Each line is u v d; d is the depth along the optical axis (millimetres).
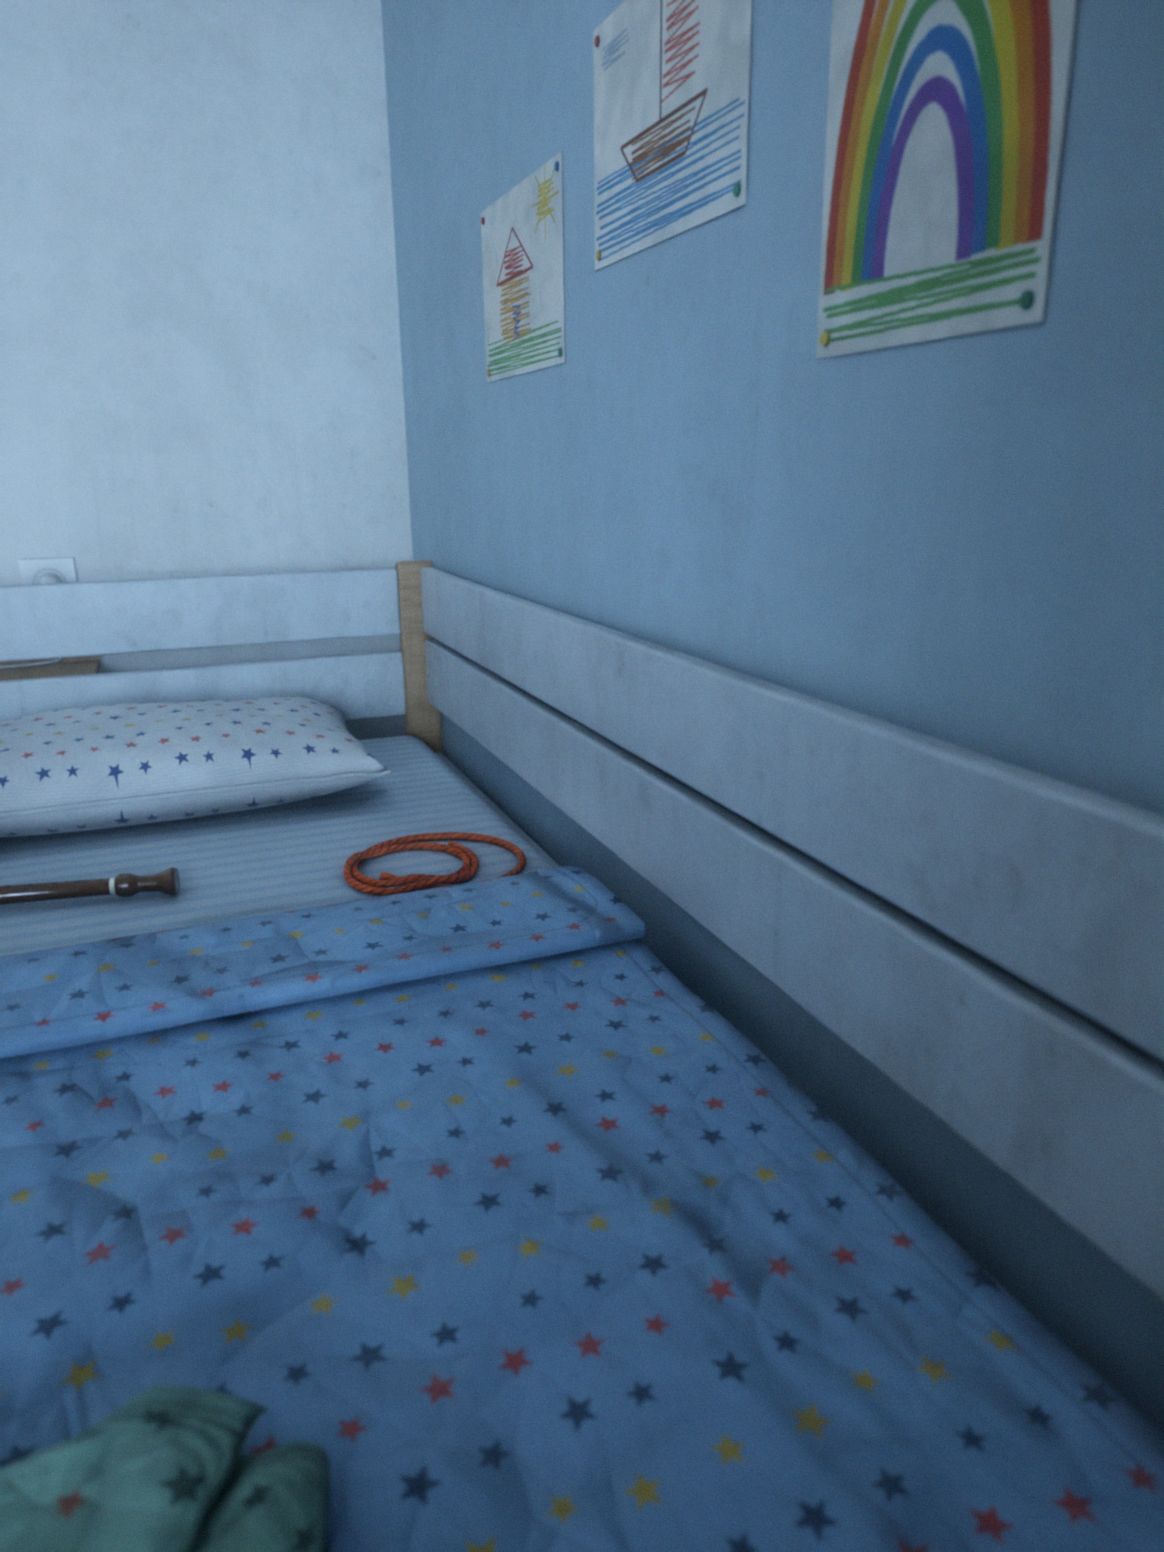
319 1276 557
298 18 1689
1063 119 526
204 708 1439
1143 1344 573
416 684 1793
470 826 1304
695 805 901
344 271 1811
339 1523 426
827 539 755
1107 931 505
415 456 1870
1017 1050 572
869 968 691
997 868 570
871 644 722
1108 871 501
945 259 612
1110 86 502
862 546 719
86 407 1720
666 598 1007
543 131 1154
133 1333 521
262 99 1700
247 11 1661
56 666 1748
